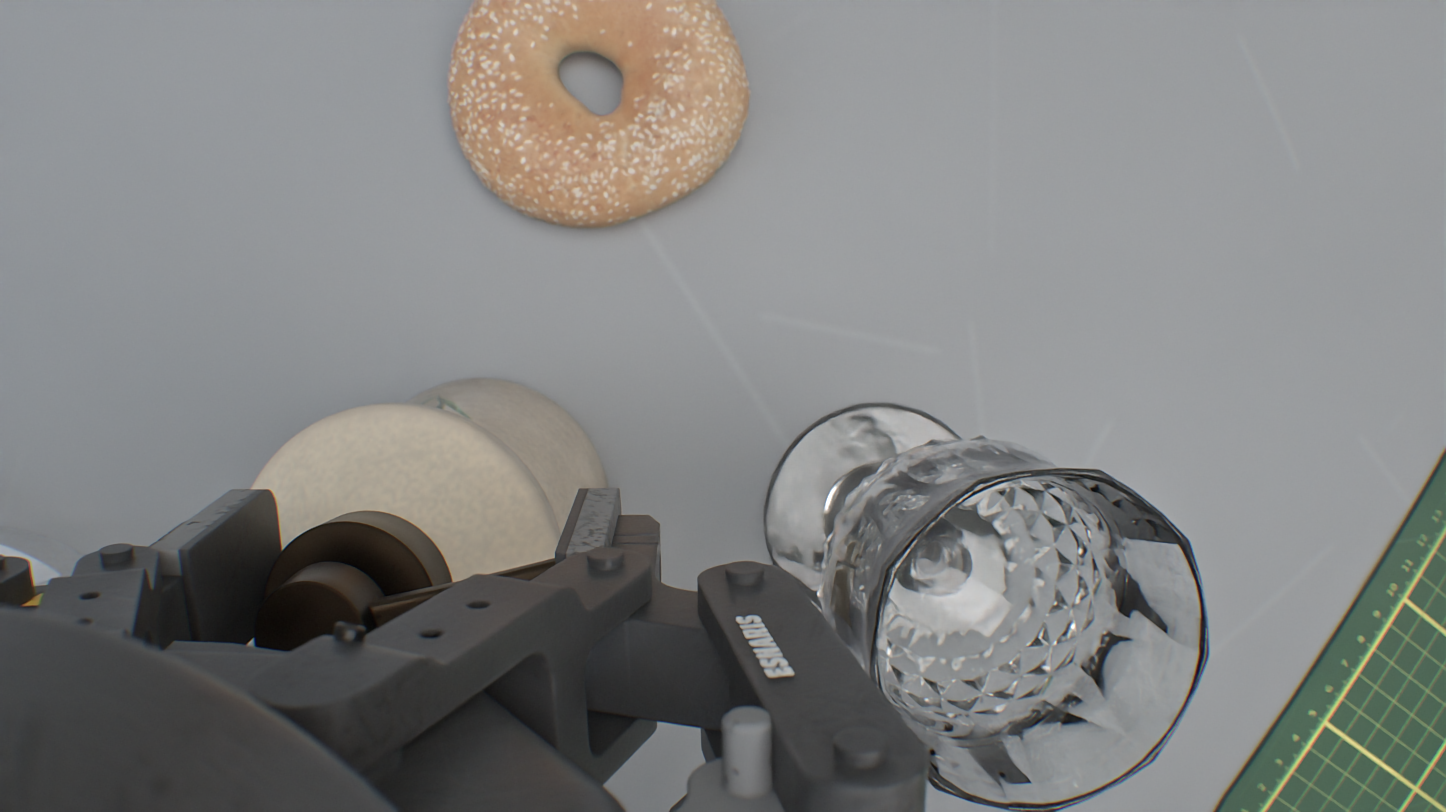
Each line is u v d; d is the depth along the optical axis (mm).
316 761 66
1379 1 352
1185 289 350
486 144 315
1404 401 356
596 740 142
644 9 313
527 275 339
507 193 321
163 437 334
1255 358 353
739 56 324
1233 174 350
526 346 340
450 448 215
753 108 341
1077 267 348
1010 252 347
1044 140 347
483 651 113
